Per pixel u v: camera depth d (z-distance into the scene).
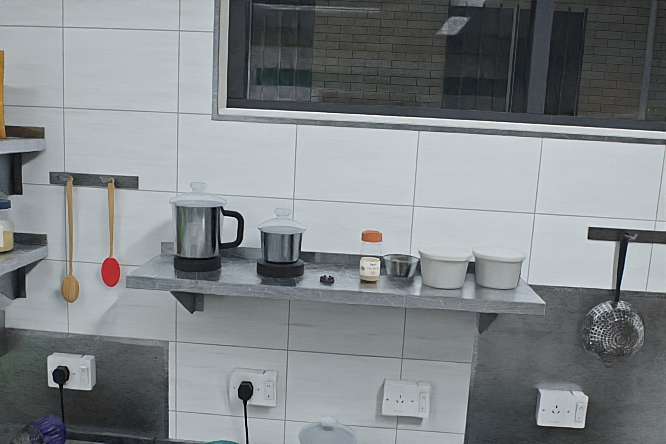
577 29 4.482
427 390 1.561
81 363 1.612
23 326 1.645
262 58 4.609
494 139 1.484
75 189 1.573
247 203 1.550
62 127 1.549
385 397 1.572
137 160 1.550
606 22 4.471
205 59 1.498
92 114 1.538
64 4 1.498
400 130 1.496
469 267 1.533
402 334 1.579
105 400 1.664
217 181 1.545
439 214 1.523
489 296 1.329
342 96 4.685
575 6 4.468
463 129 1.483
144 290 1.605
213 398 1.642
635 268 1.512
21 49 1.523
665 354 1.542
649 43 4.418
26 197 1.585
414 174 1.511
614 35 4.482
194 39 1.492
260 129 1.517
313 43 4.577
